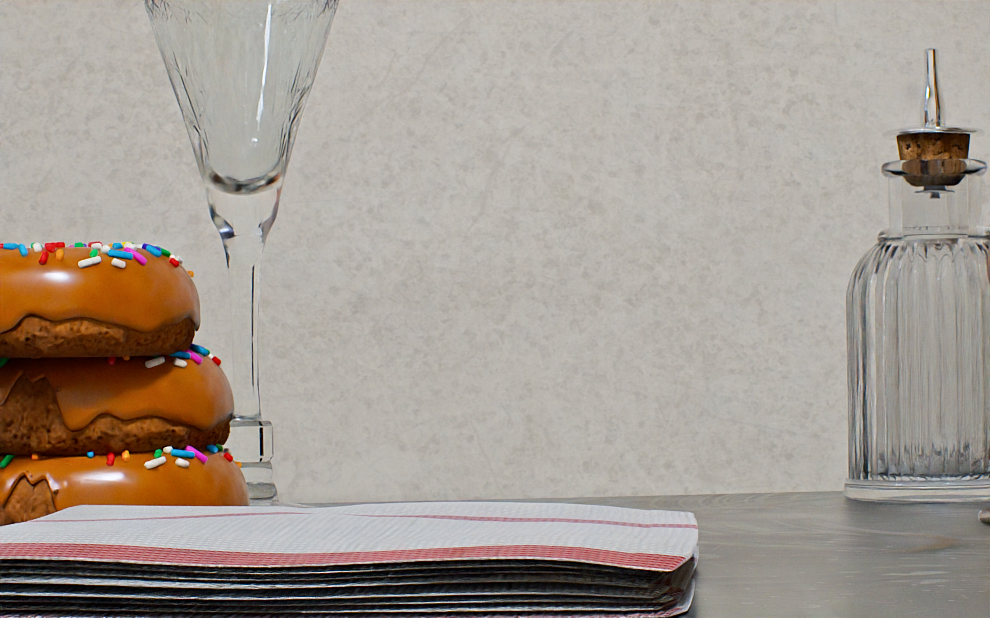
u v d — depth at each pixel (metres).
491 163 1.025
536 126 1.027
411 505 0.612
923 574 0.587
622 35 1.031
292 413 1.016
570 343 1.027
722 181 1.034
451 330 1.022
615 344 1.029
